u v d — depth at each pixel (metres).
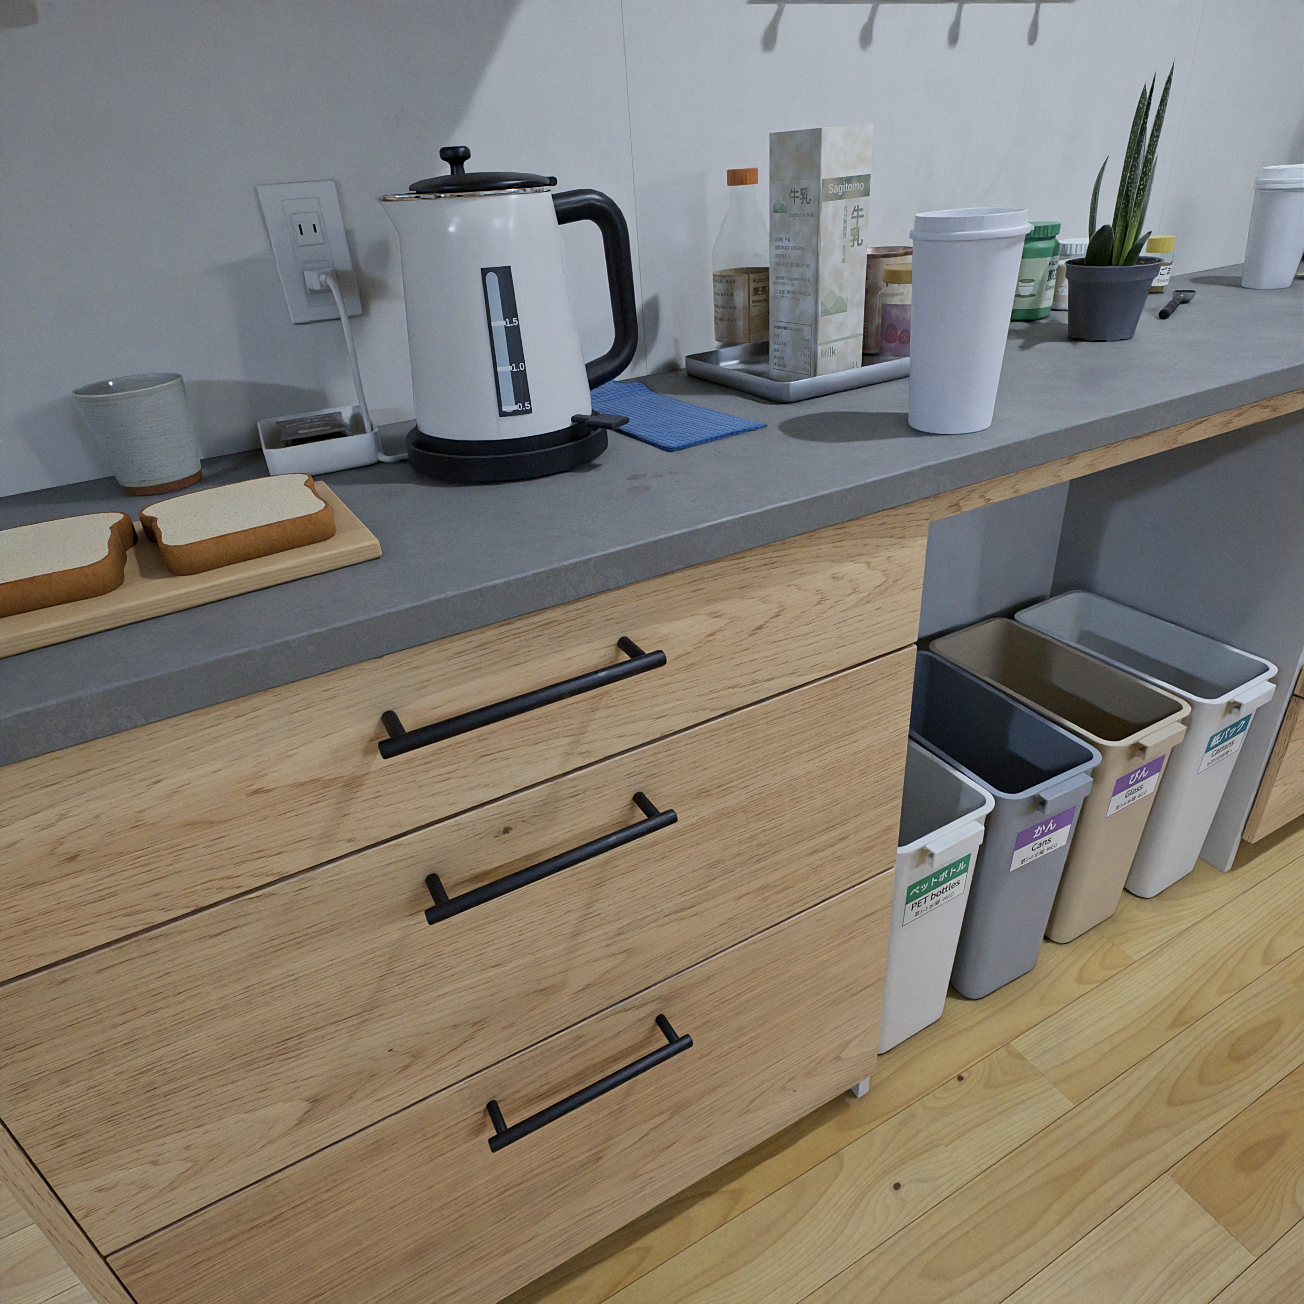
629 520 0.621
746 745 0.734
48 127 0.701
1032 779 1.222
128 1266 0.648
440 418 0.710
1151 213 1.332
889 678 0.788
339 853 0.587
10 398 0.761
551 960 0.729
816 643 0.724
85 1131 0.582
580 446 0.730
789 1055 0.979
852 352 0.904
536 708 0.566
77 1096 0.569
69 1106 0.569
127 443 0.725
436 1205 0.791
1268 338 0.975
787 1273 0.975
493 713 0.551
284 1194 0.694
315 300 0.836
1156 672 1.419
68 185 0.721
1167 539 1.361
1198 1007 1.229
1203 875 1.442
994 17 1.065
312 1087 0.662
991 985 1.258
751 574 0.659
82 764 0.484
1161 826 1.325
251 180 0.779
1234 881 1.426
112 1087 0.578
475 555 0.584
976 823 1.019
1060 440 0.746
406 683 0.558
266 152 0.775
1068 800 1.068
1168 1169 1.043
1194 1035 1.192
